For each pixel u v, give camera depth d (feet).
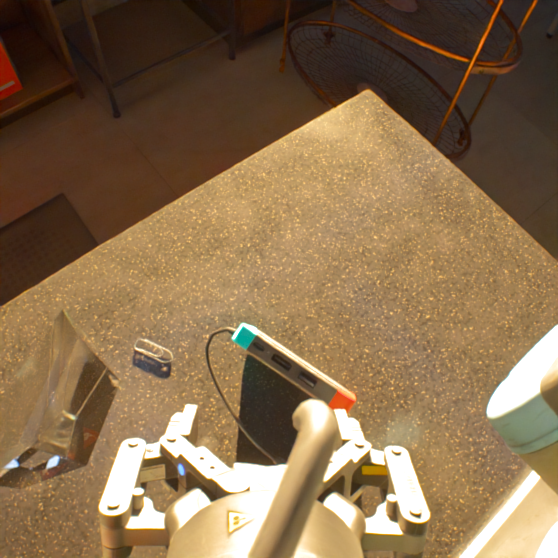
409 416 1.190
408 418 1.188
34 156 5.045
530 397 0.592
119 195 4.897
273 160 1.497
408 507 0.669
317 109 5.554
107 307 1.262
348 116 1.595
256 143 5.285
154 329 1.245
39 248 4.574
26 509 1.043
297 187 1.460
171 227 1.375
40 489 1.063
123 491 0.671
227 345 1.239
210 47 5.895
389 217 1.435
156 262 1.326
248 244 1.367
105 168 5.028
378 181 1.489
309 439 0.279
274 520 0.254
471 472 1.140
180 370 1.204
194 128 5.324
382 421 1.181
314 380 1.110
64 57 4.900
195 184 5.008
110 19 6.032
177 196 4.932
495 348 1.280
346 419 0.922
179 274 1.315
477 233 1.432
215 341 1.242
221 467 0.717
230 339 1.247
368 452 0.814
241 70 5.752
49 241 4.612
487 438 1.177
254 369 1.217
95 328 1.236
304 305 1.299
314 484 0.266
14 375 1.170
